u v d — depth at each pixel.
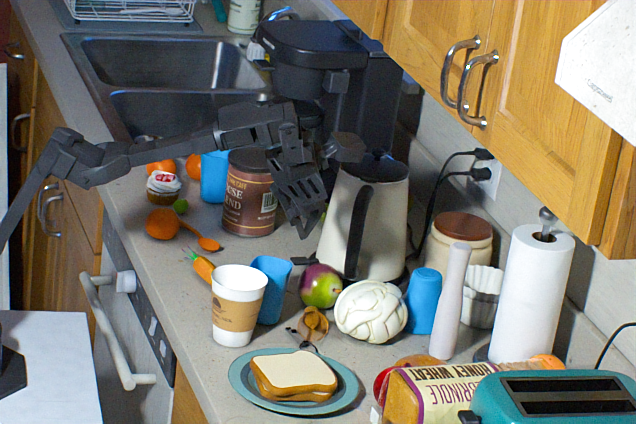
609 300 2.501
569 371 2.184
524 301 2.481
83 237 3.350
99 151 2.367
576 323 2.561
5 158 3.816
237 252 2.844
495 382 2.129
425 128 3.184
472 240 2.746
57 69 3.609
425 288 2.618
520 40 2.068
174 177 2.993
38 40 3.782
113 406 3.120
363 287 2.585
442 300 2.538
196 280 2.720
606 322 2.510
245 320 2.496
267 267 2.618
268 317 2.592
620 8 1.699
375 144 3.061
